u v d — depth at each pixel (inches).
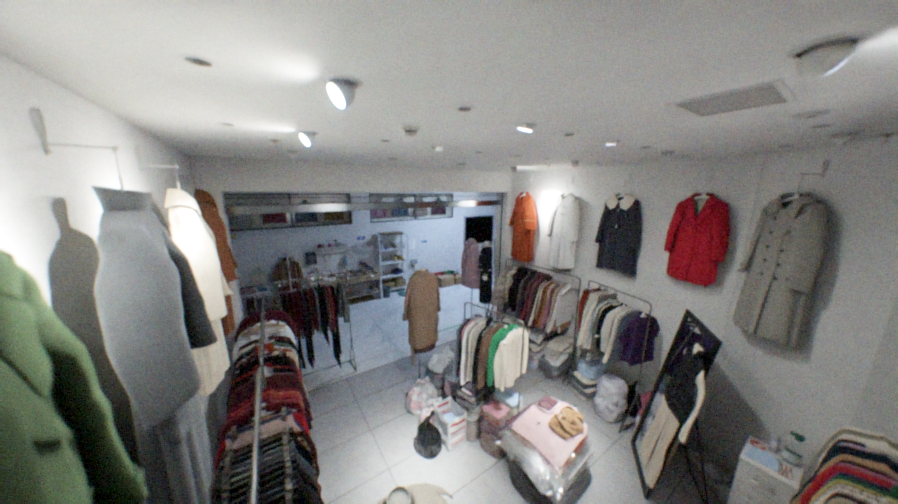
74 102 40.96
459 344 126.09
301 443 65.25
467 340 123.30
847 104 46.11
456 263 388.37
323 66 32.27
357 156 113.89
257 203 262.75
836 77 35.28
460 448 126.91
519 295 186.60
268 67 32.54
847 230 79.76
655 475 98.42
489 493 107.97
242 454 57.35
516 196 207.64
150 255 35.30
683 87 38.68
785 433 94.31
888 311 71.12
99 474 22.97
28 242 29.68
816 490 62.48
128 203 35.68
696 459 120.84
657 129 64.57
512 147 90.71
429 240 357.08
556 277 173.86
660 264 136.33
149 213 38.13
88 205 40.92
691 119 55.68
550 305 168.20
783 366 95.63
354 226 300.80
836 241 82.20
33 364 16.58
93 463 22.52
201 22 23.91
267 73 34.19
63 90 38.85
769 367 100.31
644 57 30.07
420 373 179.38
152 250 35.47
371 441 130.45
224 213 119.68
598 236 151.10
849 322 78.66
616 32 25.37
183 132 68.13
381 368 184.44
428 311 152.77
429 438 121.05
